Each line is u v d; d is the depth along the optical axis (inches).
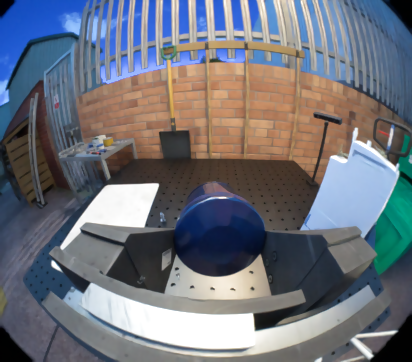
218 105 41.63
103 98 44.54
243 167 35.06
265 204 22.46
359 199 6.34
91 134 53.03
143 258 2.11
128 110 46.04
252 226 3.86
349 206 7.26
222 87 38.77
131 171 35.81
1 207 41.73
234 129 44.46
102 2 22.22
